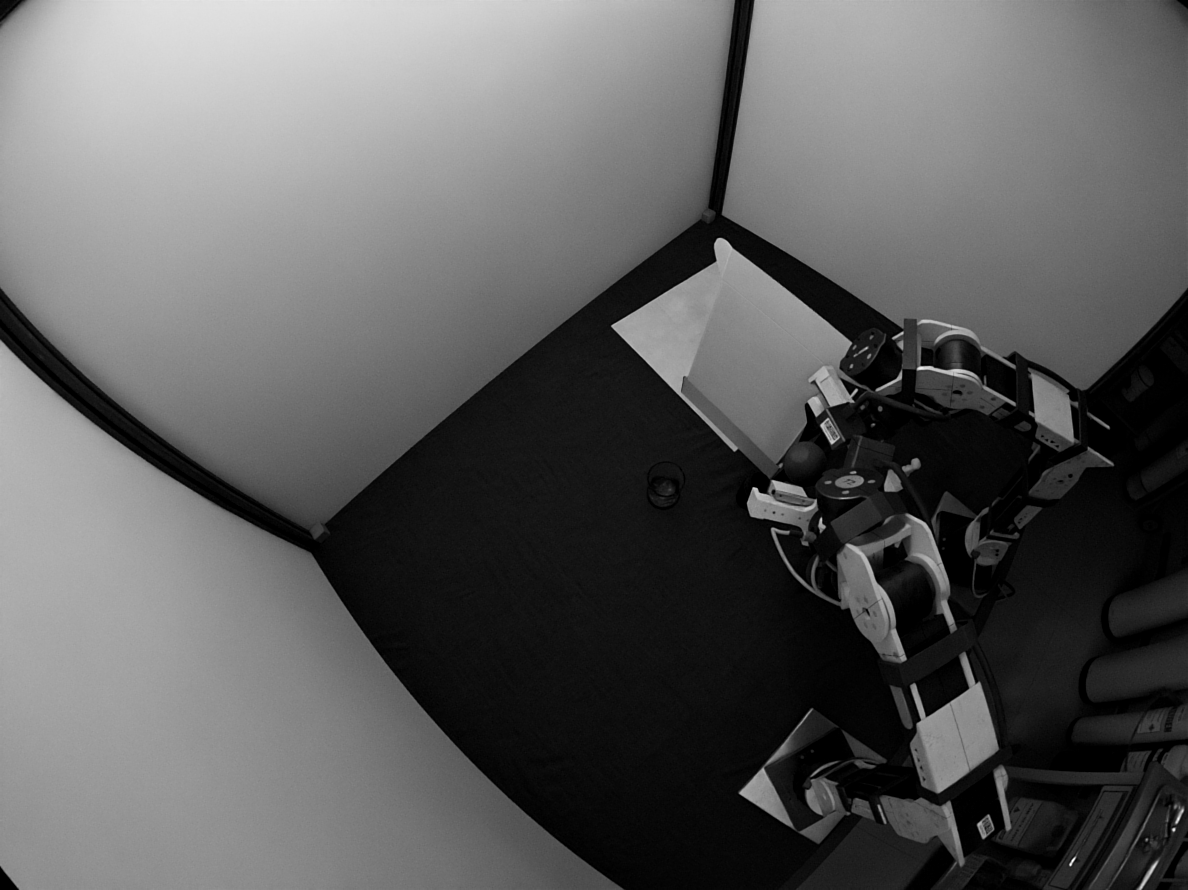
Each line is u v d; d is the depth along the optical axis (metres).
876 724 0.634
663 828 0.555
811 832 0.525
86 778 0.072
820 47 0.775
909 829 0.269
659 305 1.118
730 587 0.785
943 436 0.935
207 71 0.286
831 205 1.026
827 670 0.697
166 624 0.271
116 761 0.107
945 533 0.793
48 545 0.169
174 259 0.369
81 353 0.303
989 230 0.769
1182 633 0.885
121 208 0.284
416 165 0.570
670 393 0.993
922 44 0.629
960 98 0.648
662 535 0.837
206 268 0.410
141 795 0.105
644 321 1.092
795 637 0.732
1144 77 0.351
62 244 0.236
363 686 0.551
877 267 1.041
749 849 0.525
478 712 0.659
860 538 0.371
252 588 0.485
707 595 0.778
